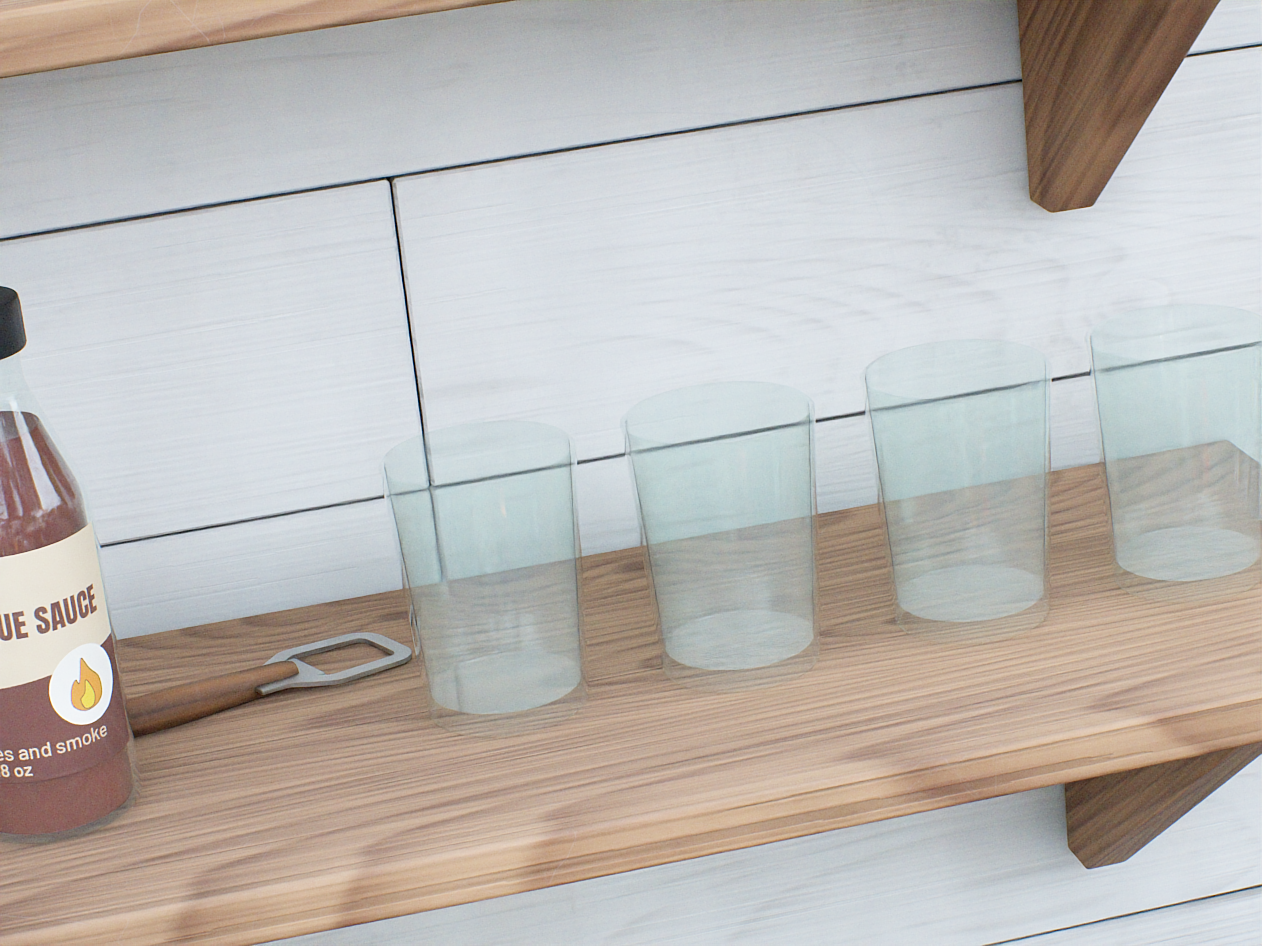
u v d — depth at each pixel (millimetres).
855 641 1223
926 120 1325
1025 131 1338
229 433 1294
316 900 1073
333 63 1257
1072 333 1373
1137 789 1333
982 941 1460
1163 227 1368
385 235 1284
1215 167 1365
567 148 1299
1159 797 1306
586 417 1331
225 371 1286
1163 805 1304
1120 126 1242
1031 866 1454
